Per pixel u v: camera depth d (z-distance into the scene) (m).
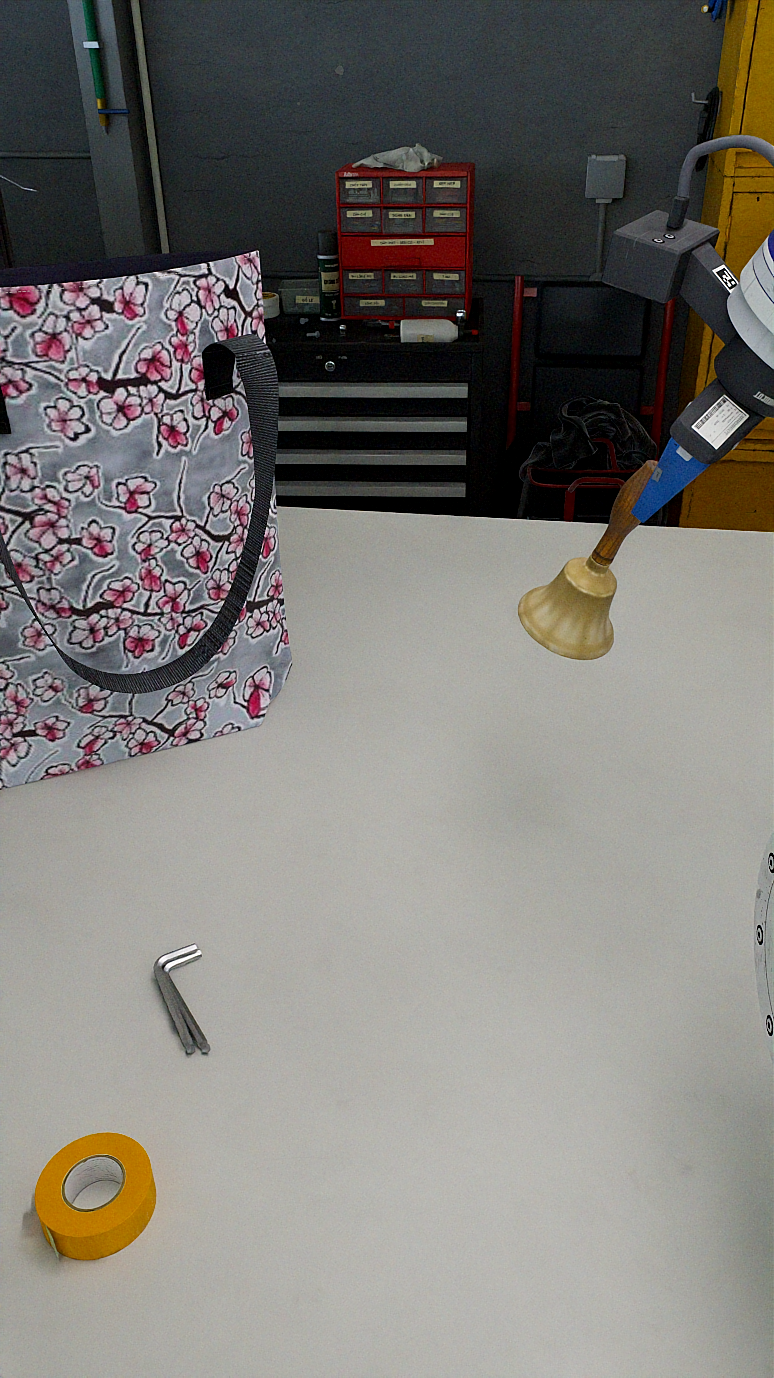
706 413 0.661
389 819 0.935
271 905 0.846
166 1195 0.638
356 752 1.022
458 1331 0.569
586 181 2.767
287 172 2.907
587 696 1.099
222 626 0.959
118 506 0.879
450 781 0.980
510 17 2.635
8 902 0.855
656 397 2.943
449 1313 0.577
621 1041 0.728
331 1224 0.621
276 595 1.043
